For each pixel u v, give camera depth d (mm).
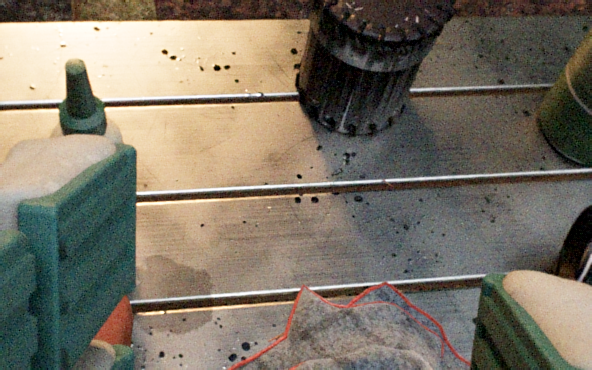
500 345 92
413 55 511
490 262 551
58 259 75
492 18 656
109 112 565
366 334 497
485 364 97
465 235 558
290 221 544
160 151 556
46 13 1277
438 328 520
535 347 84
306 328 496
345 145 579
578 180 593
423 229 556
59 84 570
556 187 587
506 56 639
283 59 608
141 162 550
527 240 563
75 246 77
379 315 506
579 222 539
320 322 498
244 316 509
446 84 618
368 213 556
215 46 605
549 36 655
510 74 631
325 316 499
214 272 520
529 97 623
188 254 523
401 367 462
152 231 527
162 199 547
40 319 77
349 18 492
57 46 585
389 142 585
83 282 81
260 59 605
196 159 557
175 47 599
